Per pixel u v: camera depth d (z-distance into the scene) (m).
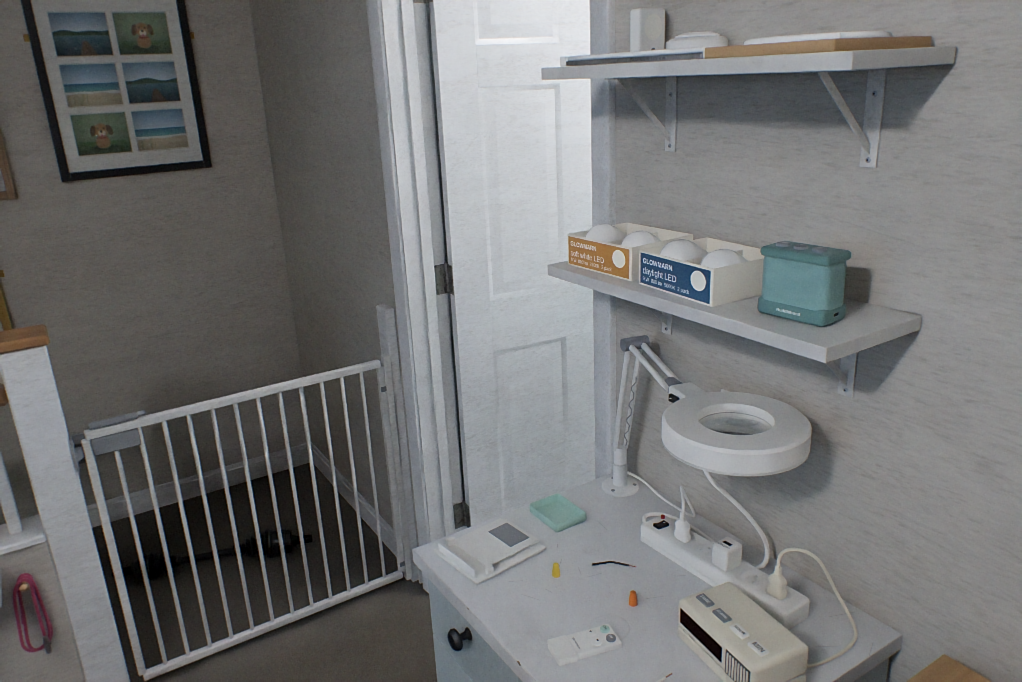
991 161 0.826
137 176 2.816
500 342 2.350
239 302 3.125
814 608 1.099
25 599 1.944
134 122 2.759
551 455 2.560
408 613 2.450
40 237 2.700
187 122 2.851
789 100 1.020
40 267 2.722
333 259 2.682
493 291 2.302
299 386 2.206
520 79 2.155
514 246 2.289
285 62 2.673
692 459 0.985
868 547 1.062
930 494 0.967
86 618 2.037
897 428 0.987
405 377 2.312
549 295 2.387
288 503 3.126
